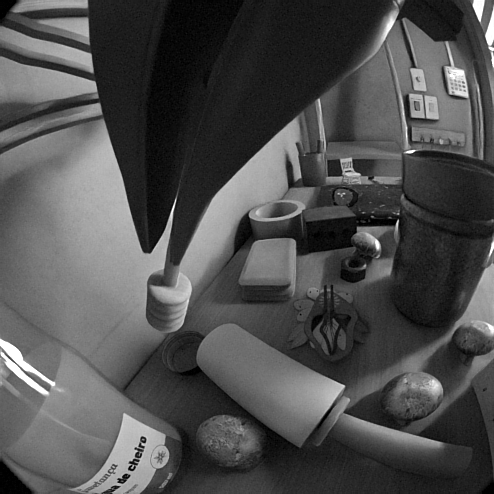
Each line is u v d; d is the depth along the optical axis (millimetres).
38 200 93
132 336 174
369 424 78
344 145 845
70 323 115
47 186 98
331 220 284
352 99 774
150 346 194
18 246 78
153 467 58
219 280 294
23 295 79
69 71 66
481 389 62
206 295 270
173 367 168
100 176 143
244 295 250
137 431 64
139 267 189
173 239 54
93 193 139
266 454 84
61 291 112
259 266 256
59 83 81
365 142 836
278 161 553
